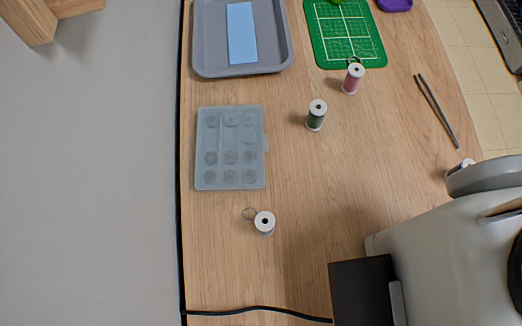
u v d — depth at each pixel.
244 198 0.458
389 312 0.293
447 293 0.217
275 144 0.484
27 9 0.135
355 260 0.310
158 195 0.404
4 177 0.138
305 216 0.448
